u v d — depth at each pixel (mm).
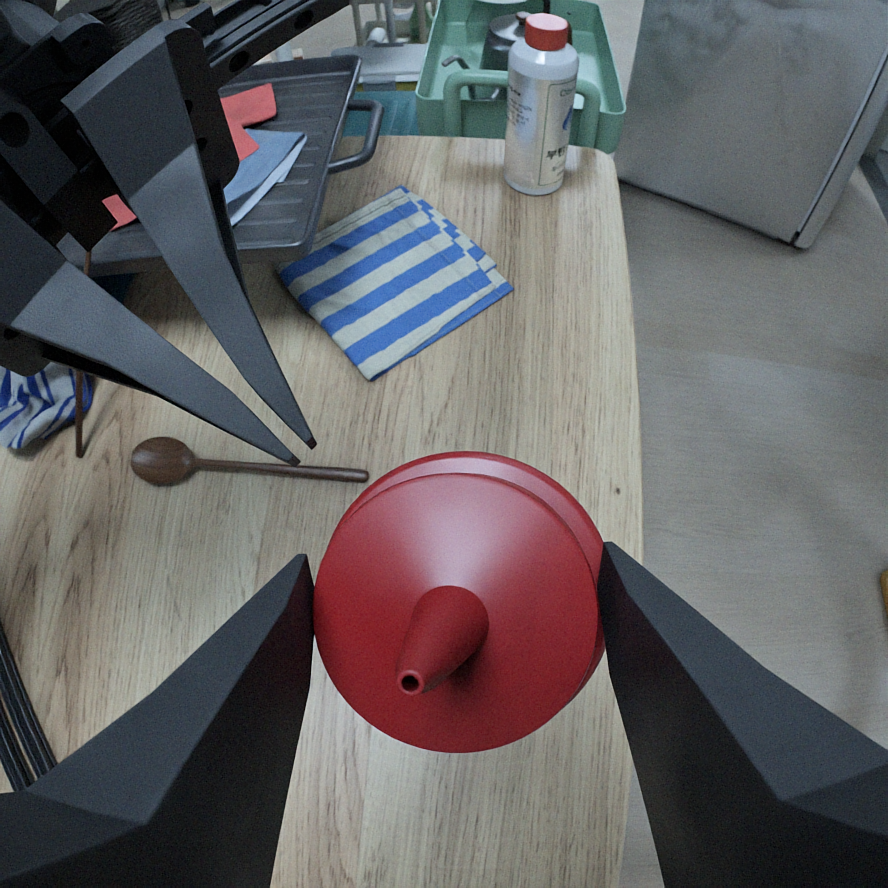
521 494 94
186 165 97
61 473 525
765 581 1160
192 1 2300
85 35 86
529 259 597
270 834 73
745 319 1416
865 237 1546
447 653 70
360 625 96
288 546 491
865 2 739
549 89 496
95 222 114
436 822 402
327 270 590
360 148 677
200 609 472
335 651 96
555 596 92
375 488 112
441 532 95
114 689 444
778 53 988
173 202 97
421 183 646
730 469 1262
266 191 483
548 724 430
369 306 570
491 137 729
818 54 930
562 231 611
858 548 1171
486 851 391
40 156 90
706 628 72
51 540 498
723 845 54
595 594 91
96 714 435
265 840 72
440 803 408
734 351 1379
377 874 386
